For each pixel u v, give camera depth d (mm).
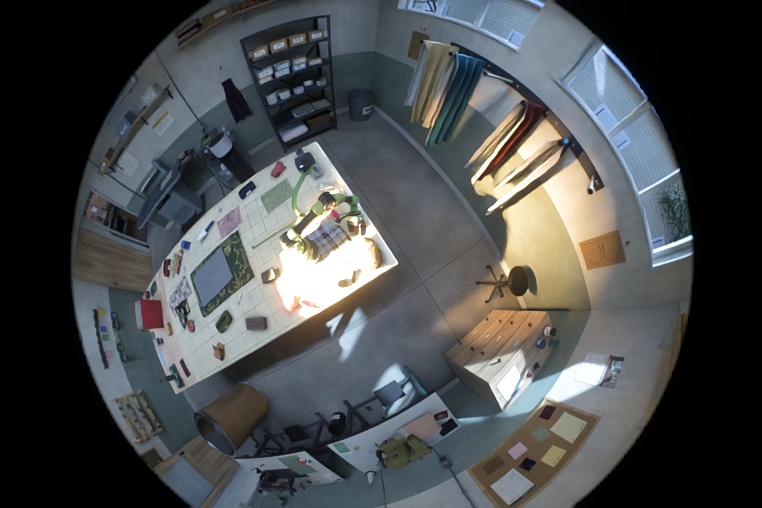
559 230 1109
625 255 460
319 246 1034
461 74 763
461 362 1401
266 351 1614
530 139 918
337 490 642
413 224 2083
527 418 664
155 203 880
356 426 1540
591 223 745
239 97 1053
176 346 727
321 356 1691
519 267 1560
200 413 587
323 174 1122
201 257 911
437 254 2045
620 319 488
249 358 1558
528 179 908
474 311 1965
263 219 1025
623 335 374
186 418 760
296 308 951
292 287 971
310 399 1560
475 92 1020
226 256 932
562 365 821
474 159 1248
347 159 2174
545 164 716
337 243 1049
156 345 643
